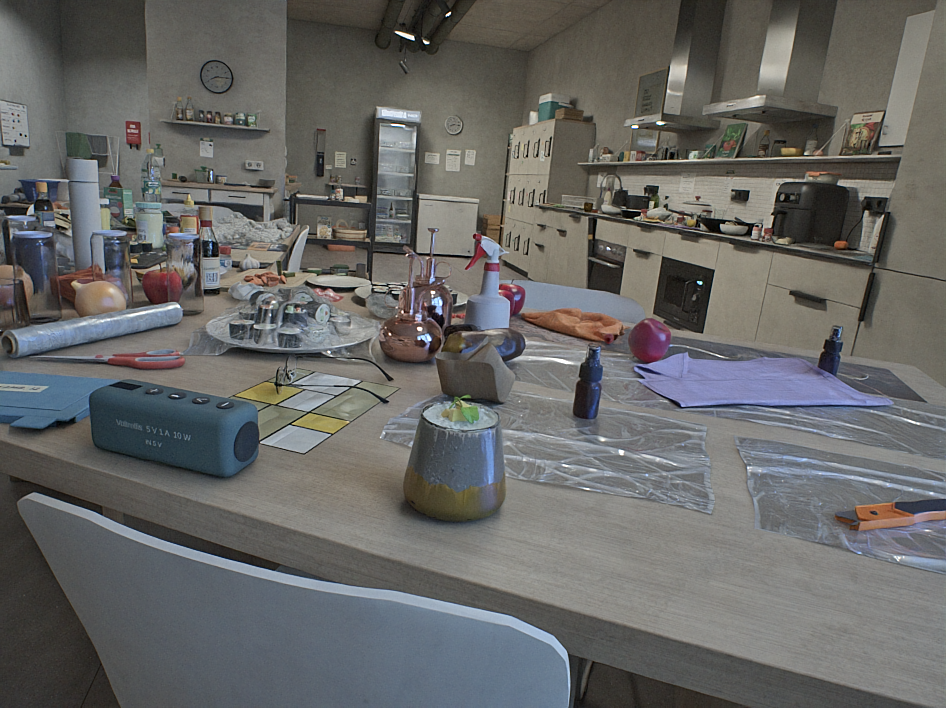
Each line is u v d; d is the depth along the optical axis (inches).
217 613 15.72
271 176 209.82
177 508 21.85
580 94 272.35
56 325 35.64
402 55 332.94
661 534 21.89
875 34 121.18
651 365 42.58
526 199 286.66
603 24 249.55
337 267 212.27
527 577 18.82
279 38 198.28
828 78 133.35
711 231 144.71
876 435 33.79
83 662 50.23
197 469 22.99
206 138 201.97
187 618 16.31
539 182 268.51
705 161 169.01
